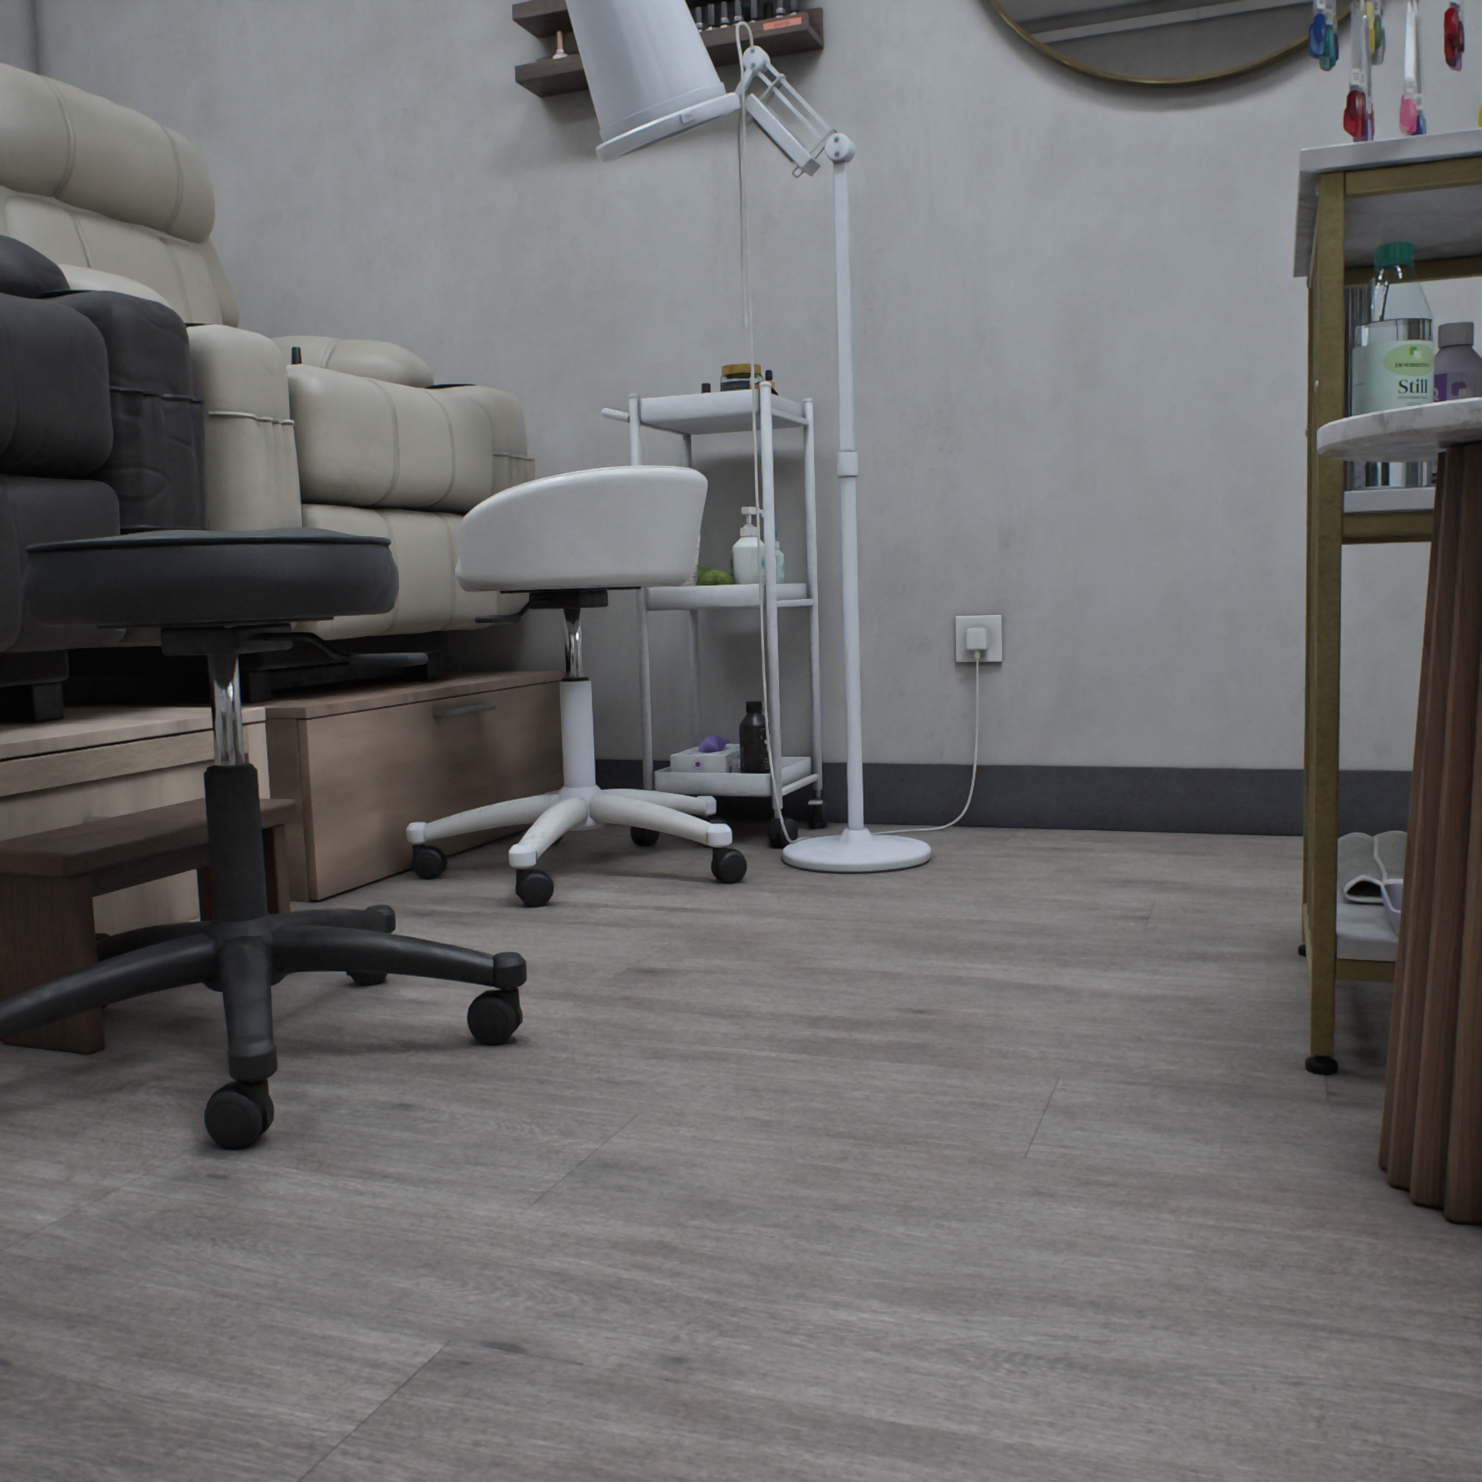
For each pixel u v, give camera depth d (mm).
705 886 2152
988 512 2531
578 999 1572
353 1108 1254
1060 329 2451
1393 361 1190
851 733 2296
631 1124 1197
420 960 1399
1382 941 1229
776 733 2417
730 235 2643
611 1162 1118
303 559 1252
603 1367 820
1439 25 2194
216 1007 1582
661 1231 994
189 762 1811
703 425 2516
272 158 2980
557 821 2142
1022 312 2471
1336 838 1235
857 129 2537
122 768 1705
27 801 1580
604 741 2855
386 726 2277
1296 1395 766
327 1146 1167
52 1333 874
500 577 2077
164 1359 841
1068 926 1831
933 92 2482
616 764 2844
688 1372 812
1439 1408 748
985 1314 865
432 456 2360
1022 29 2391
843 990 1574
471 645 2939
